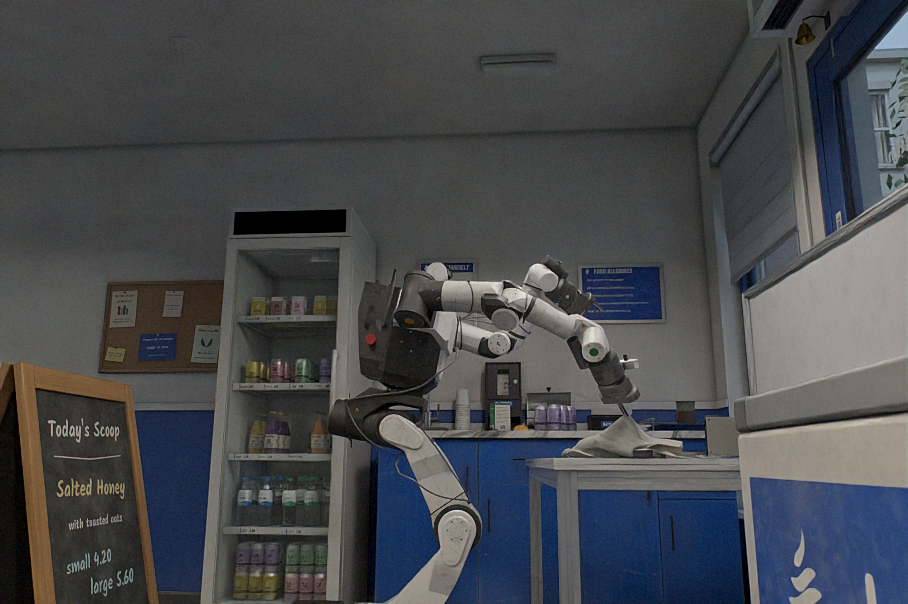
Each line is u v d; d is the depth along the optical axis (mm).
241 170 4134
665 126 3951
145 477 3801
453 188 4000
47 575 1614
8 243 4162
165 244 4076
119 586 1912
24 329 4039
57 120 3911
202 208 4104
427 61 3316
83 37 3139
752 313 2752
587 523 3032
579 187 3938
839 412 722
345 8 2929
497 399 3618
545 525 3045
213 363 3892
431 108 3760
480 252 3907
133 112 3817
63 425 1826
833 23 2279
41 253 4131
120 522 1991
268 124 3947
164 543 3719
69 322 4025
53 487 1724
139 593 2005
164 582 3677
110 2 2897
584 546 3014
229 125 3961
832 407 737
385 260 3944
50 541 1665
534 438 3185
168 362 3915
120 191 4172
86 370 3956
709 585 2940
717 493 3013
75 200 4184
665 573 2964
